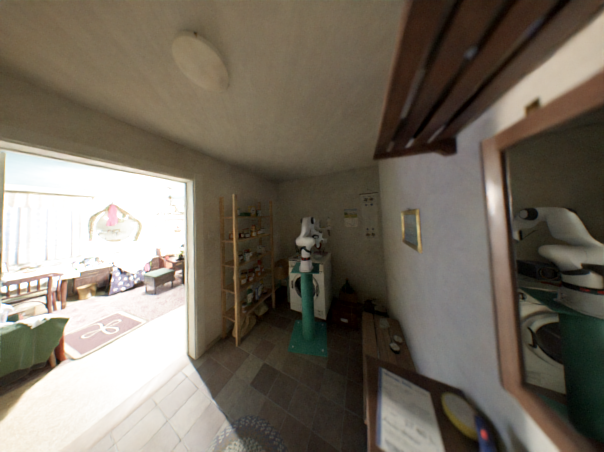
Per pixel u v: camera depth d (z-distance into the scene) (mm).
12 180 2201
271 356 1408
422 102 298
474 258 392
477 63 224
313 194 2626
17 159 1548
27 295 1987
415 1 156
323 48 642
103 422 978
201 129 1169
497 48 204
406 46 198
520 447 297
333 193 2450
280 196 2977
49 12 503
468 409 383
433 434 355
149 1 487
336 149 1609
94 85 770
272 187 2805
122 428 950
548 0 159
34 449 874
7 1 475
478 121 355
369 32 593
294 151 1617
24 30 546
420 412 395
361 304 2179
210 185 1639
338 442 855
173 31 566
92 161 940
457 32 184
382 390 448
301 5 510
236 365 1334
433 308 646
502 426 335
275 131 1235
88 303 2503
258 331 1730
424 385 458
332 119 1112
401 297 1208
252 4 503
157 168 1204
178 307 2284
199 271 1471
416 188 764
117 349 1556
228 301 1778
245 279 1759
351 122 1156
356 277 2261
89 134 913
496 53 211
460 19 172
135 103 894
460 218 438
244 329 1698
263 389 1137
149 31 563
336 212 2422
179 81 766
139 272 3042
